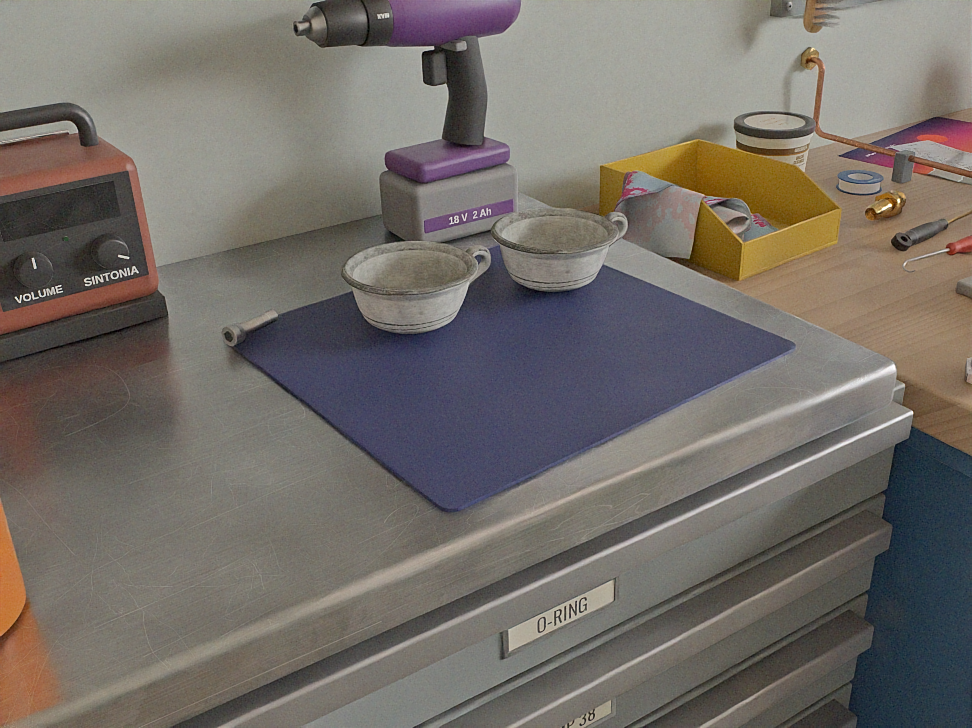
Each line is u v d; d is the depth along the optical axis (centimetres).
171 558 55.6
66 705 46.6
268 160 96.1
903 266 98.9
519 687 67.0
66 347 79.1
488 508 58.7
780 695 81.3
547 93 110.3
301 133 96.8
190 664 49.0
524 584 60.2
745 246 96.9
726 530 73.2
